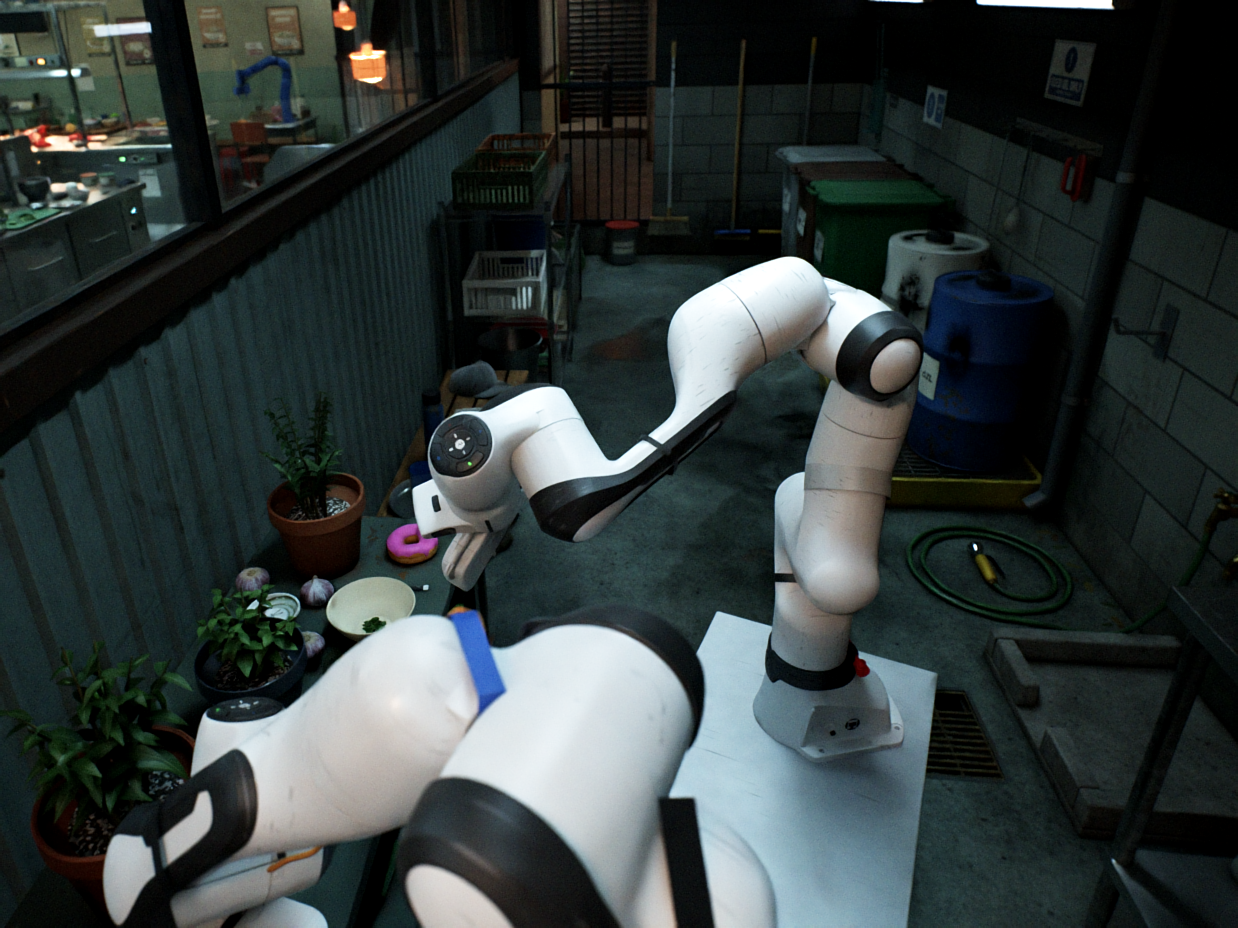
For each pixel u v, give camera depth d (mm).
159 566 1459
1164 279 2461
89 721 974
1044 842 1951
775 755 1269
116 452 1348
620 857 408
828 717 1255
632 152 10416
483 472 883
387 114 6170
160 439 1458
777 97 5822
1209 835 1904
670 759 456
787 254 5239
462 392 3217
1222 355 2218
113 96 9768
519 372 3403
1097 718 2230
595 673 463
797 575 1136
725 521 3187
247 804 546
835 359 976
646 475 904
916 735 1290
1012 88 3464
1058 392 3063
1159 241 2487
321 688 532
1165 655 2360
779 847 1133
